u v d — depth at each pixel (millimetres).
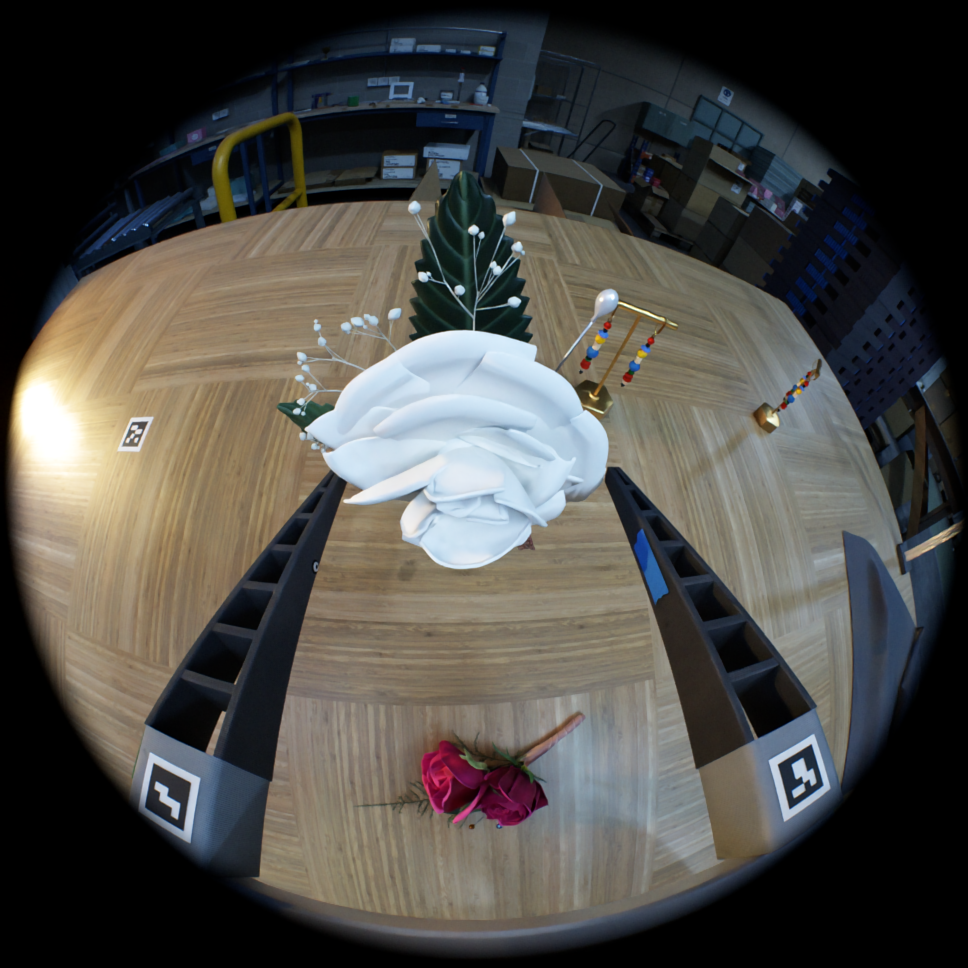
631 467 313
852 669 243
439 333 74
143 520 218
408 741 192
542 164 1666
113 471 228
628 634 245
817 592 285
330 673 205
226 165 629
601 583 261
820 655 250
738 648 59
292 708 188
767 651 51
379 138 2036
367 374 82
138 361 288
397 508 264
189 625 194
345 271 390
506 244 61
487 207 55
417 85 1591
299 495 256
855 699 221
